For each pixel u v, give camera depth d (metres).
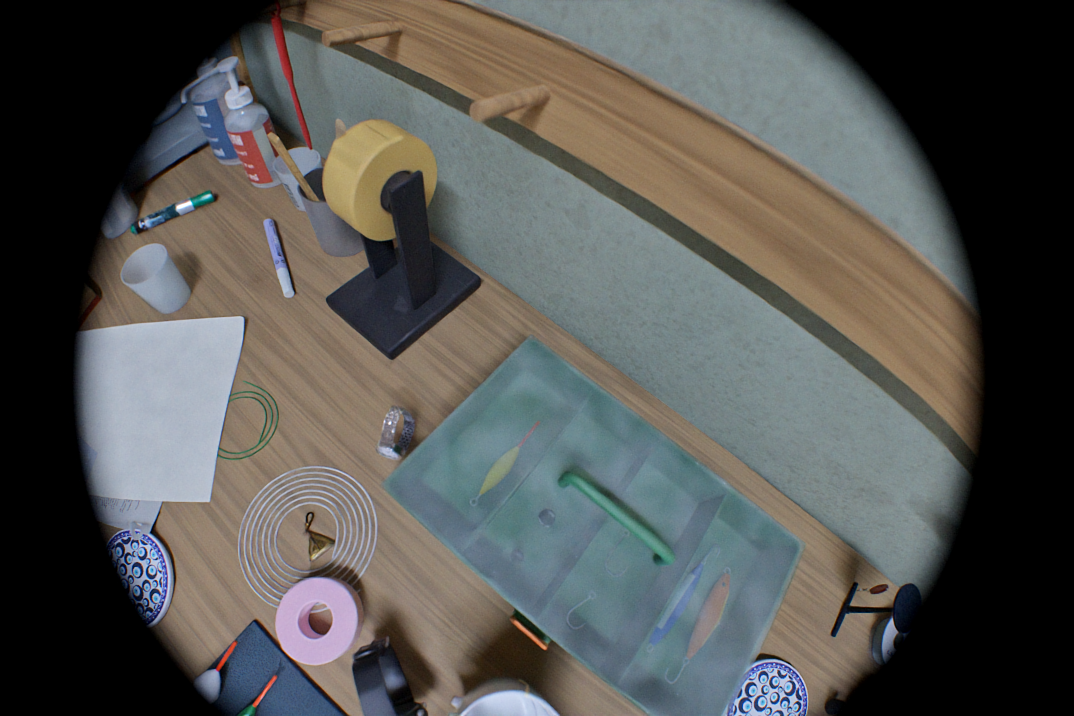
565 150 0.294
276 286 0.464
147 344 0.405
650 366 0.442
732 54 0.199
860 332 0.240
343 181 0.293
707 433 0.458
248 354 0.420
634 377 0.475
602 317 0.438
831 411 0.322
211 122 0.480
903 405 0.271
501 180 0.392
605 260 0.378
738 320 0.327
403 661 0.315
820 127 0.197
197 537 0.331
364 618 0.326
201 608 0.305
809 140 0.205
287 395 0.406
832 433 0.336
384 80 0.390
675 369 0.419
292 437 0.387
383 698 0.244
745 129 0.225
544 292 0.474
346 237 0.468
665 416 0.453
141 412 0.371
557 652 0.334
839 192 0.206
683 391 0.435
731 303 0.320
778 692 0.325
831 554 0.402
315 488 0.369
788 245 0.236
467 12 0.256
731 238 0.259
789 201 0.218
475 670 0.319
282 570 0.331
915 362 0.224
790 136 0.211
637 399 0.458
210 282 0.454
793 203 0.217
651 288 0.365
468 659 0.322
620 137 0.259
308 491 0.365
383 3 0.289
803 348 0.302
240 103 0.430
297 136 0.600
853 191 0.207
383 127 0.298
